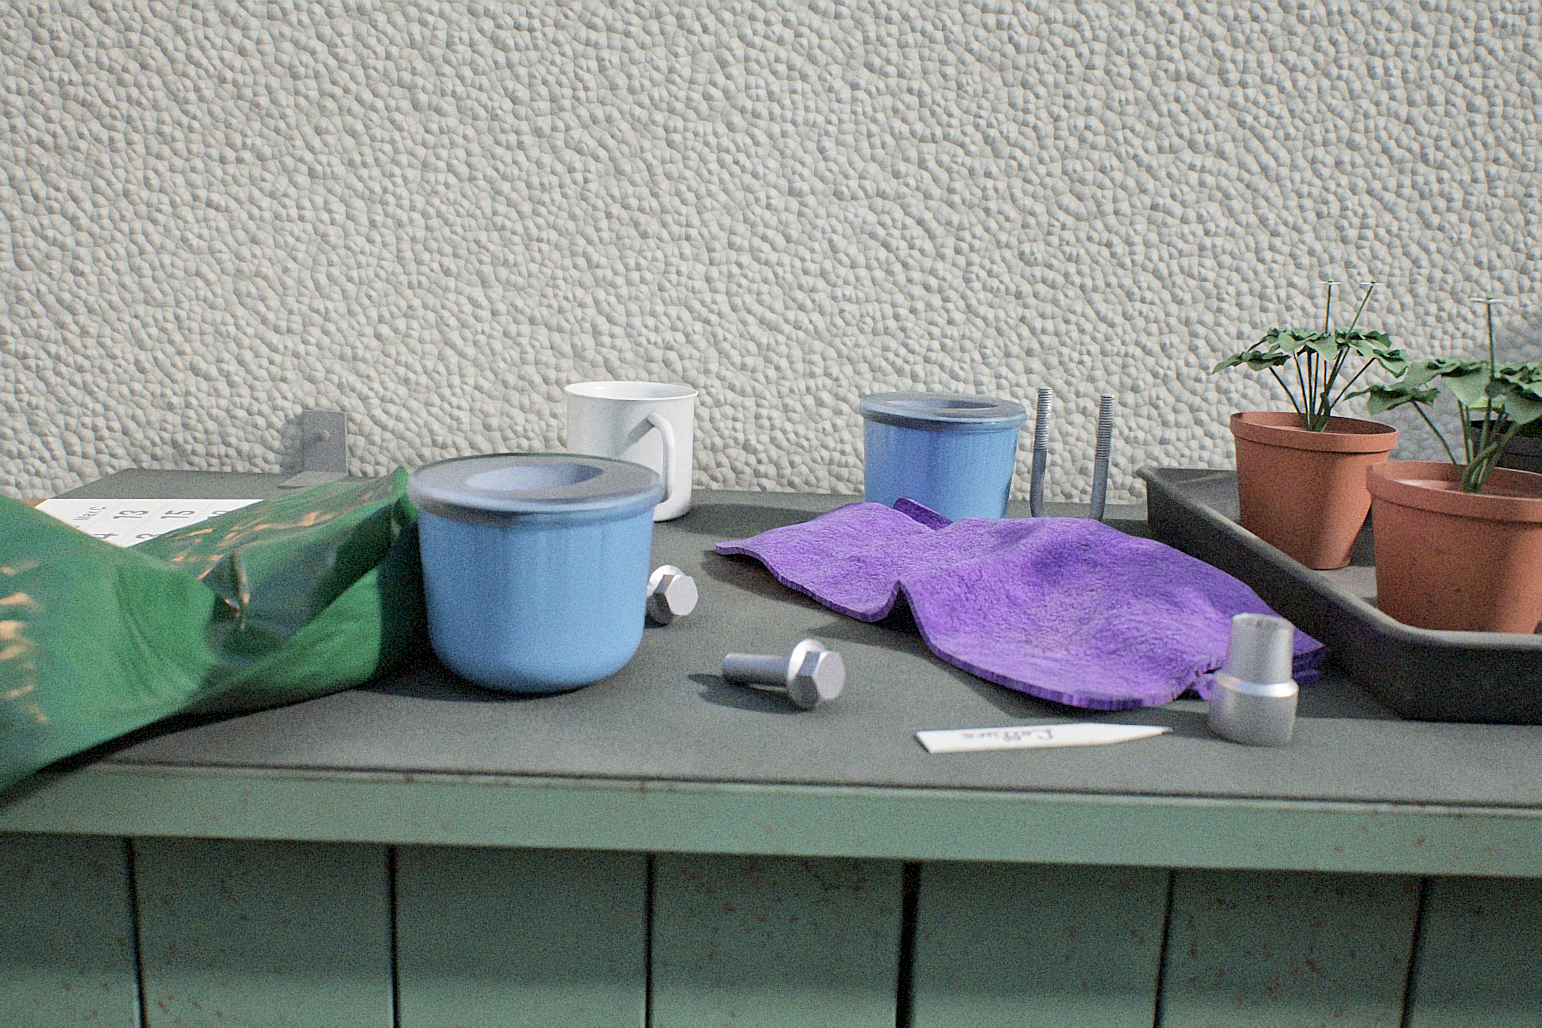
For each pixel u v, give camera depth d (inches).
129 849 18.54
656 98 33.71
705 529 30.97
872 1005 19.17
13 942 18.74
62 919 18.68
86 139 33.71
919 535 26.51
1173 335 35.22
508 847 17.28
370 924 18.77
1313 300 35.07
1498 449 22.40
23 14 33.04
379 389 35.21
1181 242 34.69
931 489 28.96
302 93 33.55
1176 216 34.54
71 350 34.87
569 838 17.25
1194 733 19.33
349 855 18.53
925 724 19.24
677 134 33.91
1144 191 34.39
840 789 17.21
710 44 33.44
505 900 18.72
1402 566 22.44
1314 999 19.26
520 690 19.39
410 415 35.38
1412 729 19.86
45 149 33.75
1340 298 35.07
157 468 35.59
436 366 35.10
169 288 34.56
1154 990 19.19
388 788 17.06
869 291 34.85
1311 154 34.25
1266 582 25.13
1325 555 28.63
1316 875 18.82
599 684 20.34
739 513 32.84
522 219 34.31
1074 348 35.26
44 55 33.26
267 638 19.96
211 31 33.19
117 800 17.04
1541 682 19.87
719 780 17.19
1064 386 35.47
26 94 33.45
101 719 15.97
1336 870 17.52
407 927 18.79
